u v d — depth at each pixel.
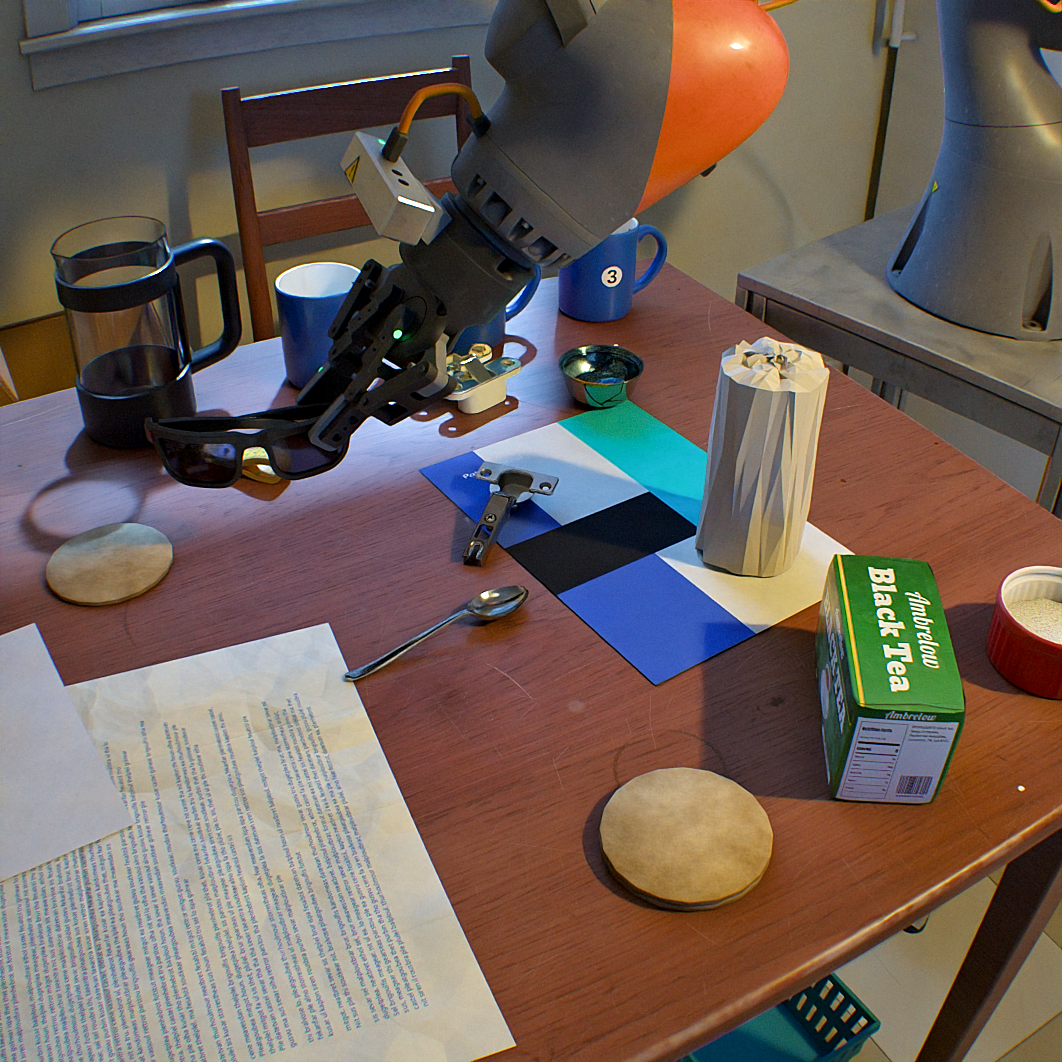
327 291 1.025
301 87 1.611
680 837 0.605
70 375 1.512
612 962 0.550
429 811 0.627
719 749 0.672
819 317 1.135
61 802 0.614
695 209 2.117
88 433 0.931
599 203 0.639
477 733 0.678
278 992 0.526
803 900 0.583
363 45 1.624
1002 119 1.014
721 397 0.752
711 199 2.123
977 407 1.045
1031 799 0.640
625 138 0.610
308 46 1.582
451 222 0.657
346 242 1.789
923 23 2.013
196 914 0.560
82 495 0.867
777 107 2.084
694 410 1.000
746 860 0.593
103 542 0.810
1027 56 1.002
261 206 1.681
